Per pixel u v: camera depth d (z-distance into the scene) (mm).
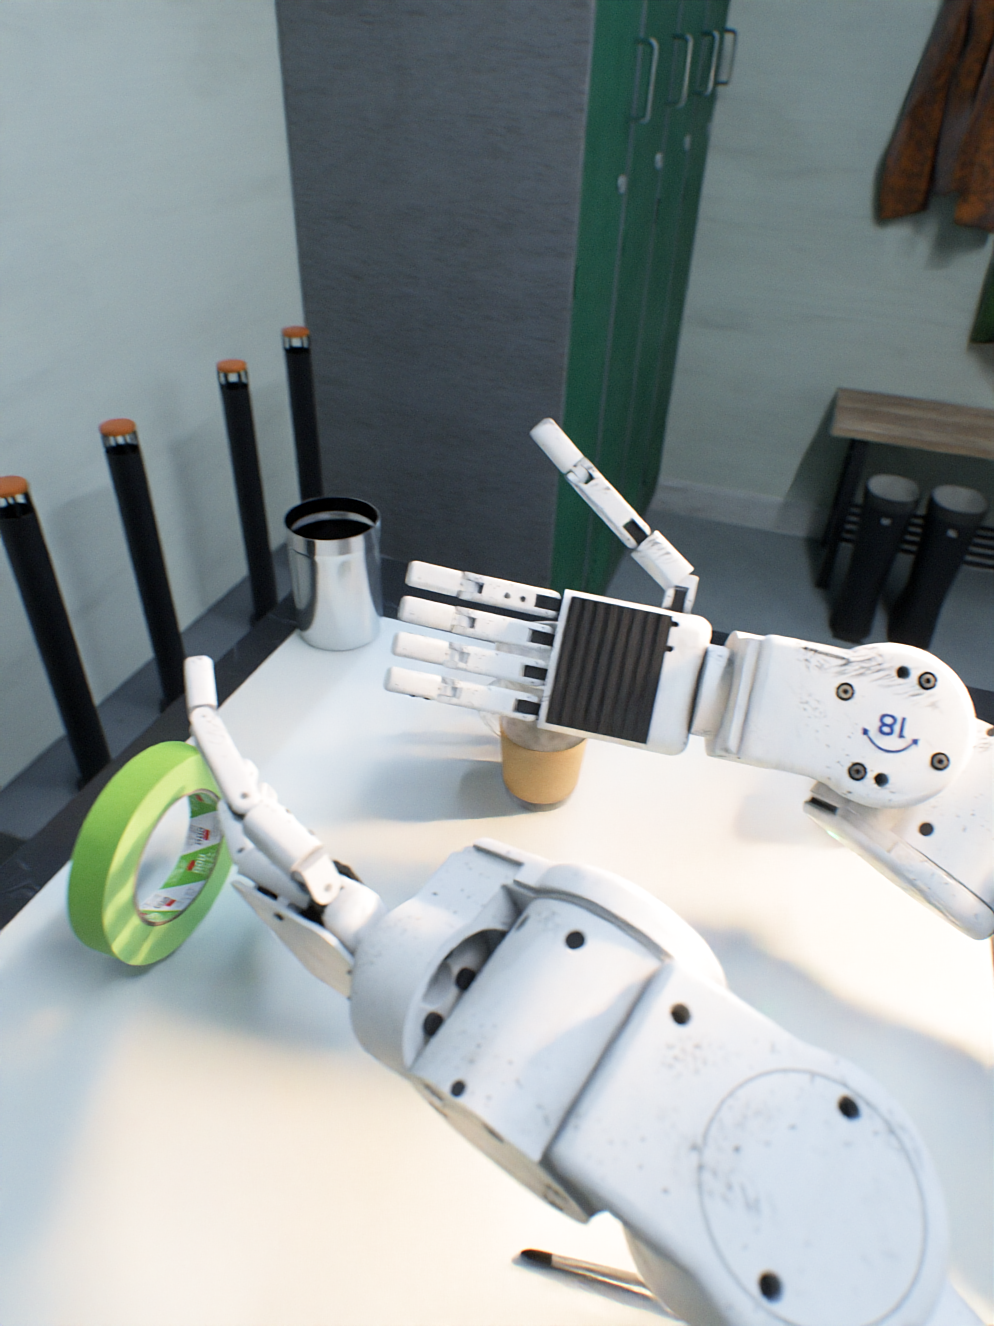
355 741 695
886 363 2336
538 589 507
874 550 2076
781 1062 275
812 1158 261
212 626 1370
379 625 802
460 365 1438
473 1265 411
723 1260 245
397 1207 429
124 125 1037
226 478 1384
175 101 1104
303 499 1406
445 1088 288
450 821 631
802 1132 265
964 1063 498
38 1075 475
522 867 355
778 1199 255
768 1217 252
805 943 558
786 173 2179
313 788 652
